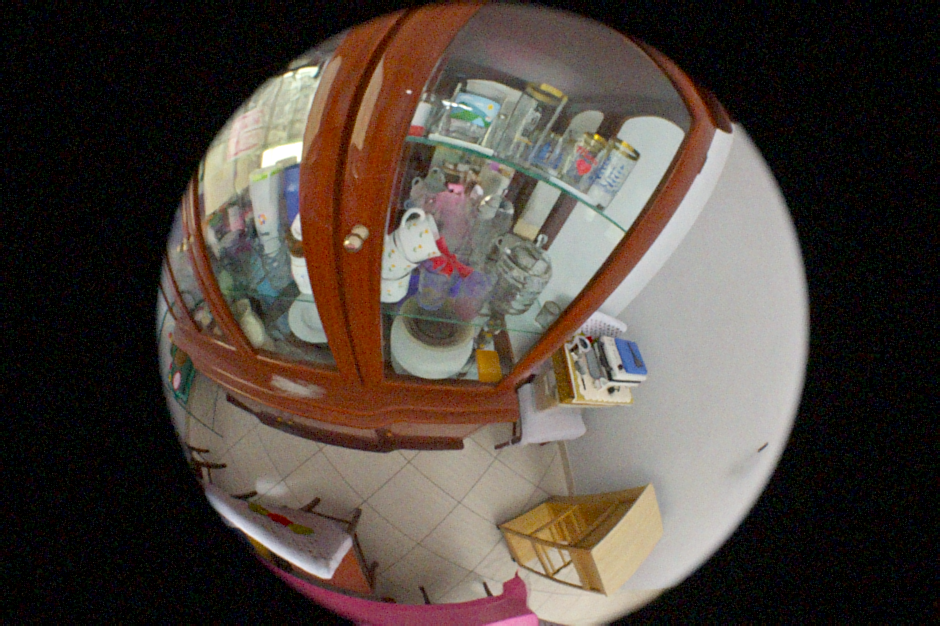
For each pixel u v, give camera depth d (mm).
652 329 934
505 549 783
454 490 1024
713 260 541
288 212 311
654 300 933
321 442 859
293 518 216
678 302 776
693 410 584
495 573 616
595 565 259
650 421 820
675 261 786
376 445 1001
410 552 620
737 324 412
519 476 1211
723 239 451
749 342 330
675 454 589
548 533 862
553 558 742
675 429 651
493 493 1079
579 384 784
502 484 1140
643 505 454
